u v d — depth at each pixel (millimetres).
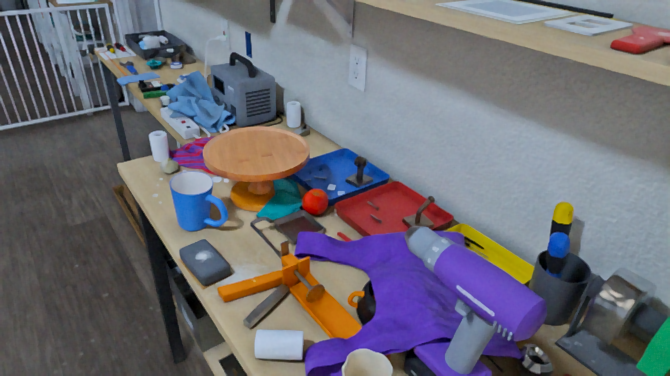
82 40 3729
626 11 672
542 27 609
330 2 1118
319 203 1041
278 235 1008
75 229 2301
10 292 1924
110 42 3690
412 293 769
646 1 648
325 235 962
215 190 1155
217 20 1865
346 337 768
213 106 1565
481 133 950
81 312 1847
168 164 1199
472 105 948
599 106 742
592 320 697
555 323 810
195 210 968
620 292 669
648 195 721
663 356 623
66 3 3121
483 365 658
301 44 1408
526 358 713
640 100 691
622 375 729
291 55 1474
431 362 662
